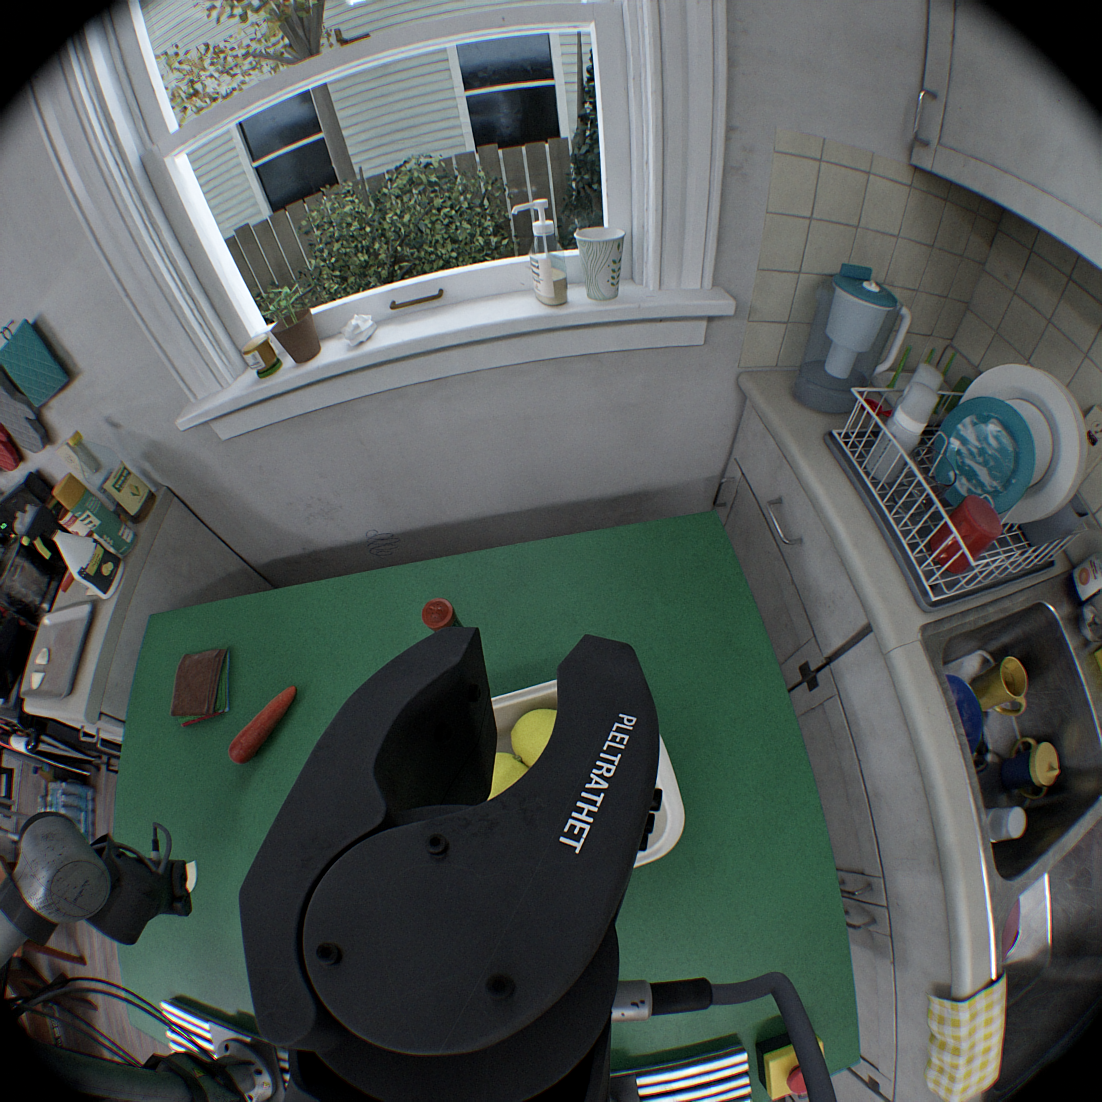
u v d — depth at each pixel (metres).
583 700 0.100
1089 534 0.395
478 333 0.617
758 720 0.497
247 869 0.429
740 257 0.584
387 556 1.225
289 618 0.655
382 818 0.069
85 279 0.368
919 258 0.523
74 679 0.540
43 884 0.097
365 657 0.604
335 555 1.189
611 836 0.066
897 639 0.457
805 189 0.459
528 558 0.669
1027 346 0.462
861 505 0.576
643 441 0.954
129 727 0.555
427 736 0.109
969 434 0.479
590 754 0.083
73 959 0.601
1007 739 0.480
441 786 0.118
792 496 0.708
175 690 0.565
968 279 0.530
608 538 0.674
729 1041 0.274
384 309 0.658
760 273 0.605
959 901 0.261
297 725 0.551
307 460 0.872
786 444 0.673
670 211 0.505
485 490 1.040
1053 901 0.259
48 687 0.531
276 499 0.957
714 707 0.515
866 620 0.530
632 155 0.460
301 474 0.904
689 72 0.315
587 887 0.057
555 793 0.075
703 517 0.677
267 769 0.515
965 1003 0.169
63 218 0.254
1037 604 0.440
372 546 1.175
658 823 0.415
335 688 0.580
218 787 0.498
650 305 0.599
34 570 0.664
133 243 0.358
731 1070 0.234
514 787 0.076
